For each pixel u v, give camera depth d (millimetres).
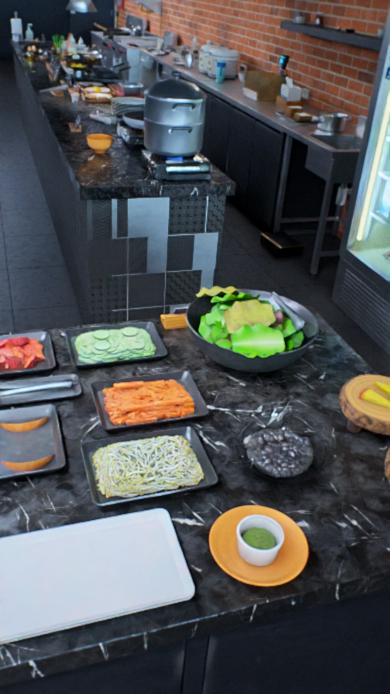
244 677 1202
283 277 4303
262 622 1113
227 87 5812
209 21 7362
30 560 1049
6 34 12799
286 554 1096
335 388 1577
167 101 2764
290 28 5079
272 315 1544
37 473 1226
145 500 1199
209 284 3222
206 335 1582
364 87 4488
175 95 2759
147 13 9917
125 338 1667
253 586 1045
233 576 1027
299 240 4945
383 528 1177
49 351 1616
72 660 939
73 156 3149
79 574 1031
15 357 1567
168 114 2794
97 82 5110
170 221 2962
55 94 4559
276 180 4698
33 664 914
